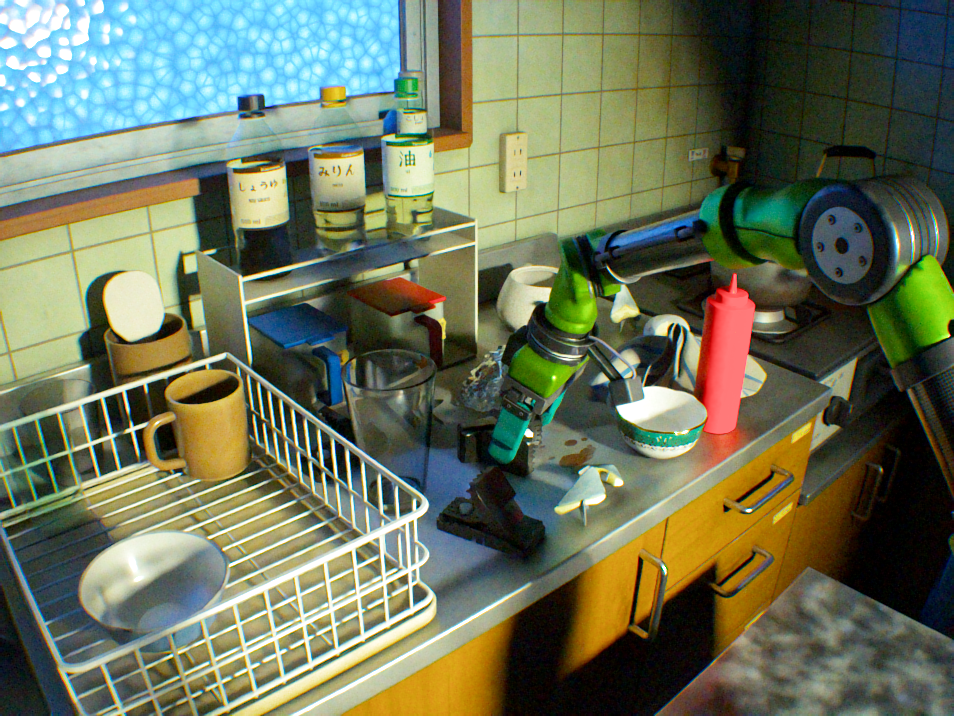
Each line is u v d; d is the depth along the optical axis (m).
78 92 0.862
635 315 1.185
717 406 0.893
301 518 0.765
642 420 0.907
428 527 0.760
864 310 1.264
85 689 0.553
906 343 0.414
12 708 0.732
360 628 0.591
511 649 0.724
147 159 0.928
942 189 1.342
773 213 0.482
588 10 1.242
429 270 1.127
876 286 0.417
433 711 0.679
